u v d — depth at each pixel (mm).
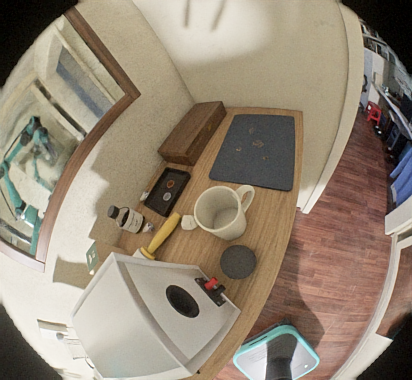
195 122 439
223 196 277
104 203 350
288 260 936
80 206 283
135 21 175
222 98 505
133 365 52
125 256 132
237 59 325
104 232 360
